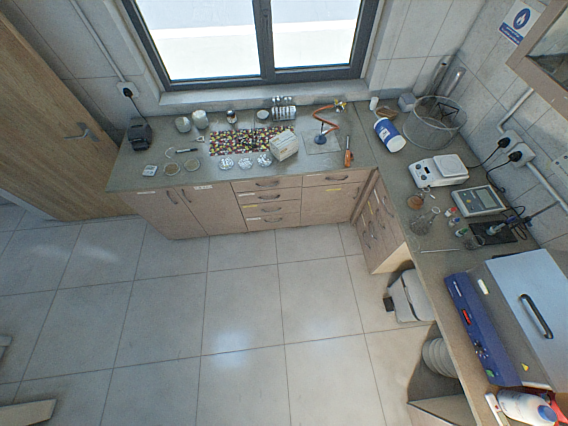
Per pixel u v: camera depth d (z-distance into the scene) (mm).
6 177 1723
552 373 734
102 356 1718
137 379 1648
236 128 1676
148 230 2243
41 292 1950
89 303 1905
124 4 1297
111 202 2127
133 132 1525
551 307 795
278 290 1958
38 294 1942
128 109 1683
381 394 1606
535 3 1133
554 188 1128
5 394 1607
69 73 1443
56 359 1709
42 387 1626
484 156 1482
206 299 1921
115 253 2124
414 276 1590
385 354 1725
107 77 1487
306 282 1992
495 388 913
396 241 1418
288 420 1536
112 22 1259
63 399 1592
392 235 1462
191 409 1564
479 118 1491
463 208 1300
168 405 1575
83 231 2237
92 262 2081
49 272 2035
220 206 1732
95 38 1292
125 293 1945
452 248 1209
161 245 2164
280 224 2089
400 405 1576
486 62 1408
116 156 1694
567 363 730
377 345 1755
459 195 1341
